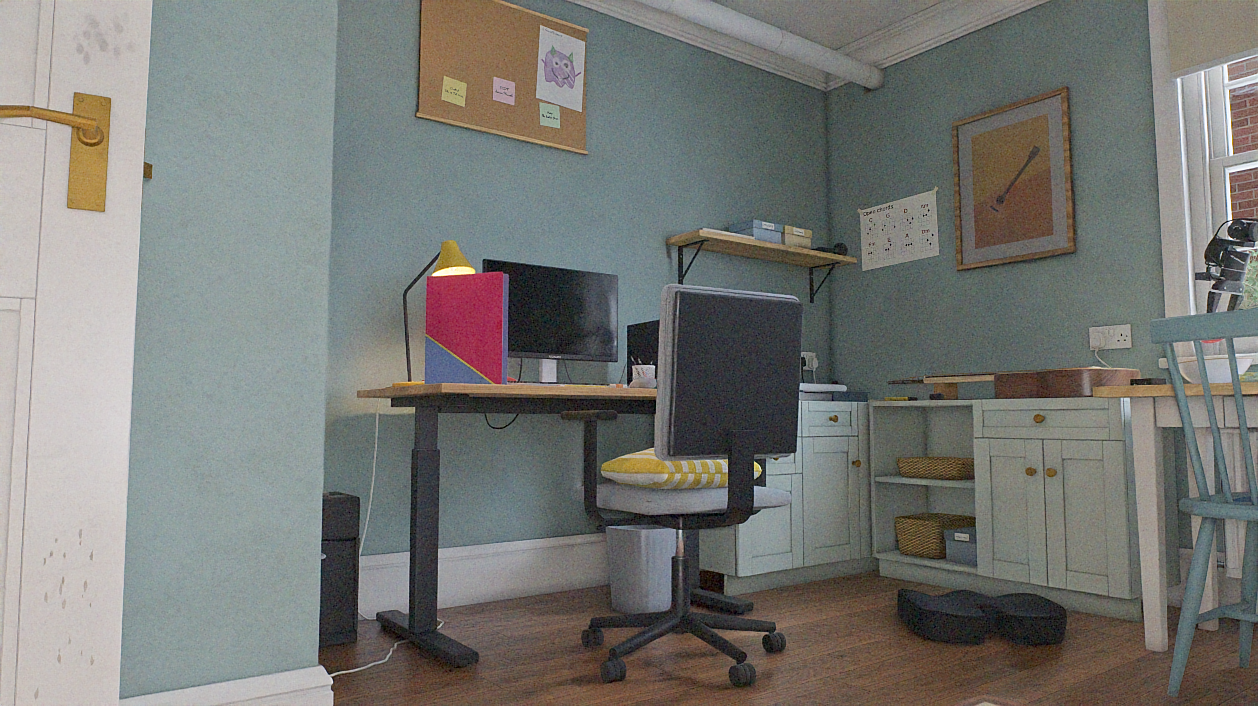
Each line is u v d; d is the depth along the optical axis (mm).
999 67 3449
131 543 1325
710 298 2000
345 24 2755
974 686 1978
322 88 1555
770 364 2098
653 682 2016
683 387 1965
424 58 2901
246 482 1433
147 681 1325
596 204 3320
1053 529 2759
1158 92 2925
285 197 1502
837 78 4139
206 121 1431
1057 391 2792
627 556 2730
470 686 1984
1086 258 3125
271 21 1507
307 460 1496
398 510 2757
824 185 4165
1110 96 3079
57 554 1023
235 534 1417
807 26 3763
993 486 2947
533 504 3062
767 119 3947
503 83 3082
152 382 1357
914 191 3762
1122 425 2603
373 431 2725
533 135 3148
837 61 3745
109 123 1080
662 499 2007
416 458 2365
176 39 1411
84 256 1060
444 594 2811
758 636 2443
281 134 1505
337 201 2702
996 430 2941
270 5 1507
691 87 3668
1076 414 2723
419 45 2905
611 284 3006
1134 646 2317
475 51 3023
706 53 3736
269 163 1490
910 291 3755
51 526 1022
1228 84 2875
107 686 1041
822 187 4155
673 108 3597
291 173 1511
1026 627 2332
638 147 3467
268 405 1463
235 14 1470
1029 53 3345
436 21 2938
